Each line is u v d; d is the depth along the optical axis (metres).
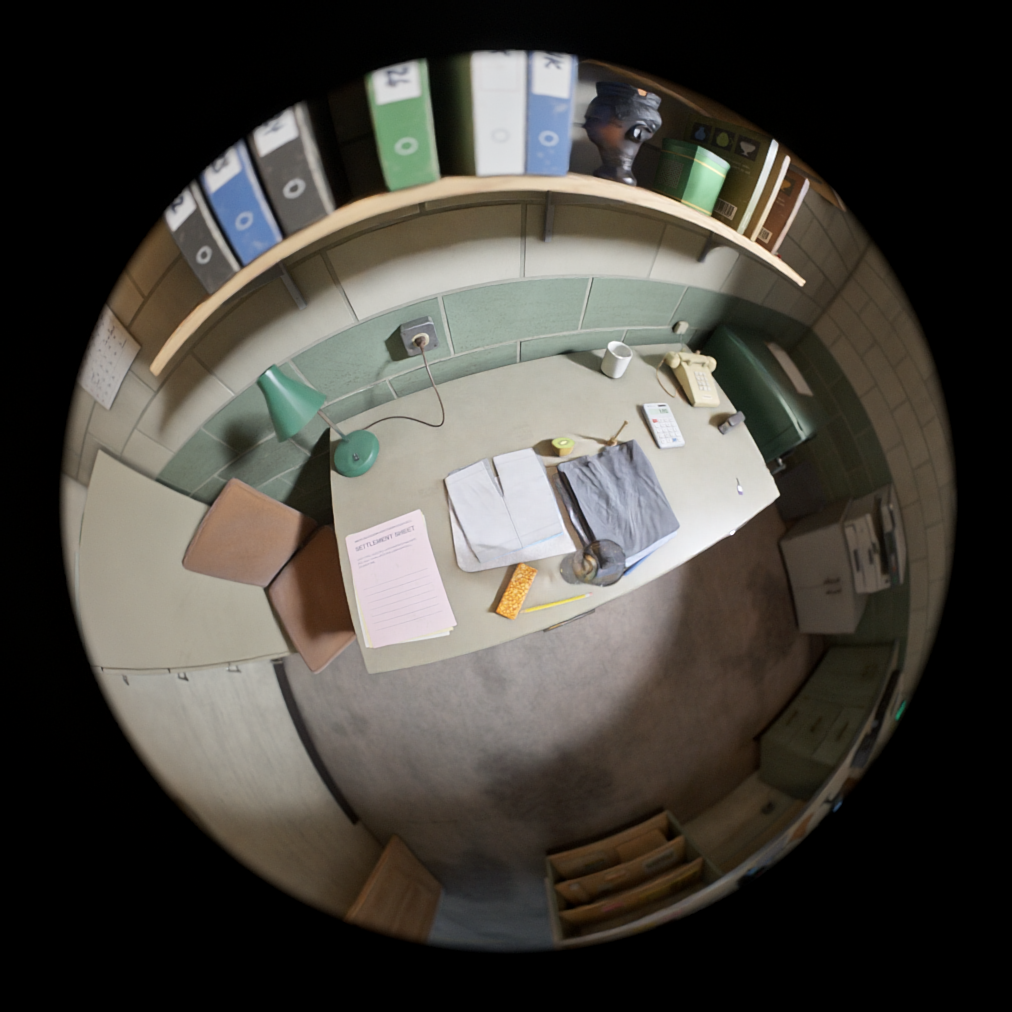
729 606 1.173
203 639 0.420
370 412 0.688
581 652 1.144
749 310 0.644
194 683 0.387
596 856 0.519
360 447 0.617
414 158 0.085
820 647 0.954
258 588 0.831
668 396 0.710
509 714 1.045
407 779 0.877
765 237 0.176
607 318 0.668
